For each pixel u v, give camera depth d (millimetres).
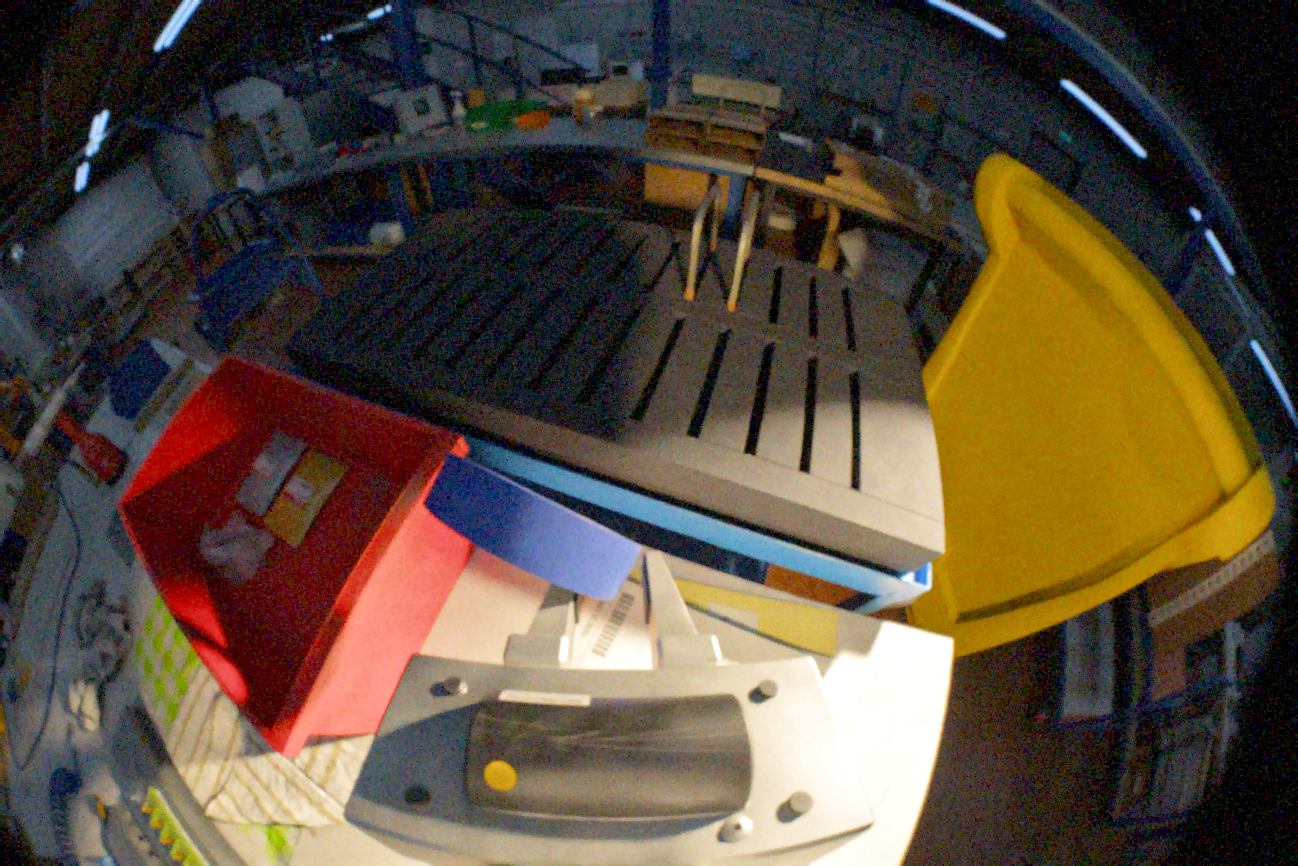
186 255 3627
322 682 218
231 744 284
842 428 370
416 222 2563
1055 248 351
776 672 98
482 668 104
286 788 267
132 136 1734
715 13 2678
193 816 200
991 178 372
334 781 284
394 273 573
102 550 421
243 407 483
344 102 2021
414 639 362
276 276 924
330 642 228
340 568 428
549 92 2763
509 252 577
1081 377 370
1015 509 584
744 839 56
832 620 380
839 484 335
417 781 69
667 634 126
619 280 515
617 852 56
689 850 56
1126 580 247
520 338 473
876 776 276
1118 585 265
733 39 2934
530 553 133
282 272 936
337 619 238
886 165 1121
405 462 420
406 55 1544
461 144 1550
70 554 396
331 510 473
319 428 477
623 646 380
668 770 65
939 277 1818
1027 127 1683
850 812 55
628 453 370
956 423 777
